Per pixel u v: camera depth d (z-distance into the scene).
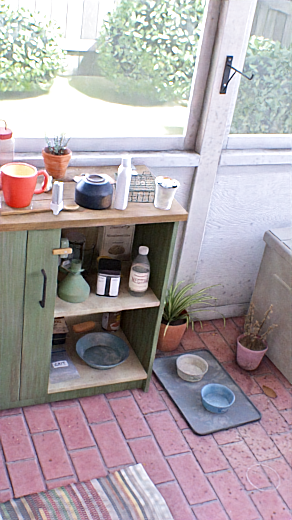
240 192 2.743
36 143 2.329
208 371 2.736
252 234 2.890
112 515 2.066
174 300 2.801
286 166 2.749
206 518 2.112
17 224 1.947
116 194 2.083
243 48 2.427
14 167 2.042
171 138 2.517
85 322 2.705
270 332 2.840
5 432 2.305
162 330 2.744
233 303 3.075
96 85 6.019
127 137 2.447
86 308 2.263
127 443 2.343
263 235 2.917
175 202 2.215
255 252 2.954
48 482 2.151
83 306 2.271
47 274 2.092
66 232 2.488
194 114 2.499
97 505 2.088
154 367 2.711
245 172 2.688
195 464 2.299
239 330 3.030
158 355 2.793
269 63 4.167
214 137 2.523
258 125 2.680
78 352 2.530
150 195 2.238
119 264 2.318
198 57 2.384
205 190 2.641
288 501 2.216
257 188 2.764
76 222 2.017
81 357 2.498
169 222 2.229
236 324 3.065
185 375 2.647
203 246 2.825
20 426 2.339
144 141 2.482
